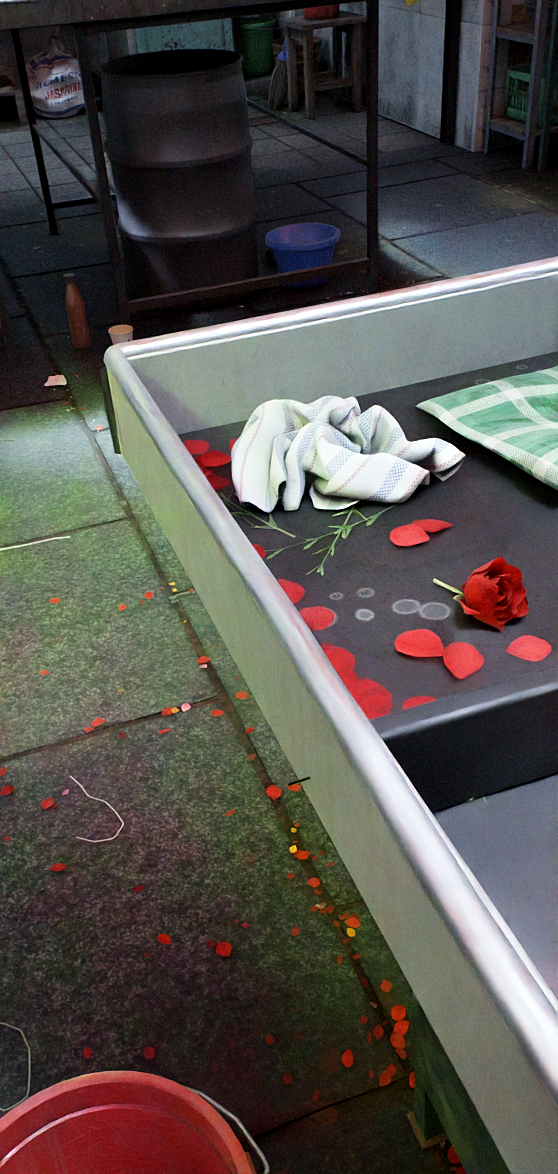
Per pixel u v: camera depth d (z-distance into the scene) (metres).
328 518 0.561
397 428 0.570
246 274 3.204
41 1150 0.928
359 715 0.339
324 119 5.278
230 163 3.000
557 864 0.361
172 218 3.023
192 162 2.933
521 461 0.566
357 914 1.319
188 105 2.863
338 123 5.182
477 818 0.380
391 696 0.435
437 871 0.284
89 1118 0.935
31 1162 0.925
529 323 0.704
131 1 2.535
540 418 0.624
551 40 3.944
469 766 0.374
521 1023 0.250
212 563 0.472
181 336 0.629
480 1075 0.294
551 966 0.329
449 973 0.296
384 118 5.198
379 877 0.340
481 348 0.702
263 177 4.431
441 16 4.526
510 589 0.472
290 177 4.402
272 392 0.665
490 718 0.364
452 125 4.608
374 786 0.314
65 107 5.655
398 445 0.567
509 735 0.372
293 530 0.553
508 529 0.540
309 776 0.397
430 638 0.463
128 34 5.510
